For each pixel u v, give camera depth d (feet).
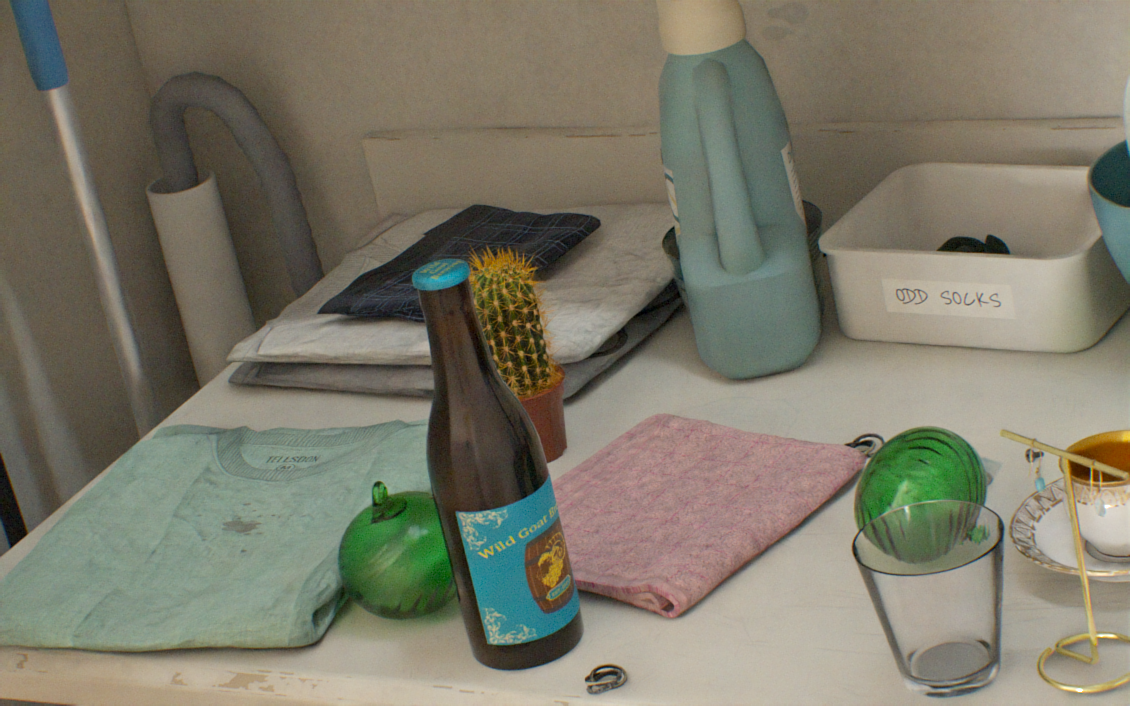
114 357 8.608
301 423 7.435
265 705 6.326
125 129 8.629
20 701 6.814
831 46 7.642
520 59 8.088
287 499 6.956
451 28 8.144
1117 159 6.922
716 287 7.009
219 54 8.543
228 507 6.975
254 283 8.868
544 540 6.020
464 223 7.914
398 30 8.226
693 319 7.148
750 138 7.056
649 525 6.449
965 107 7.547
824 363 7.133
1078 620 5.841
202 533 6.875
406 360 7.377
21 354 8.253
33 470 8.308
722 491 6.522
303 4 8.331
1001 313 6.940
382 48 8.277
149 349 8.748
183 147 8.369
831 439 6.764
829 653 5.920
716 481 6.572
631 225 7.782
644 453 6.767
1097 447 6.046
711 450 6.709
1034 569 6.054
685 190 7.114
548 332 6.849
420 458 6.966
